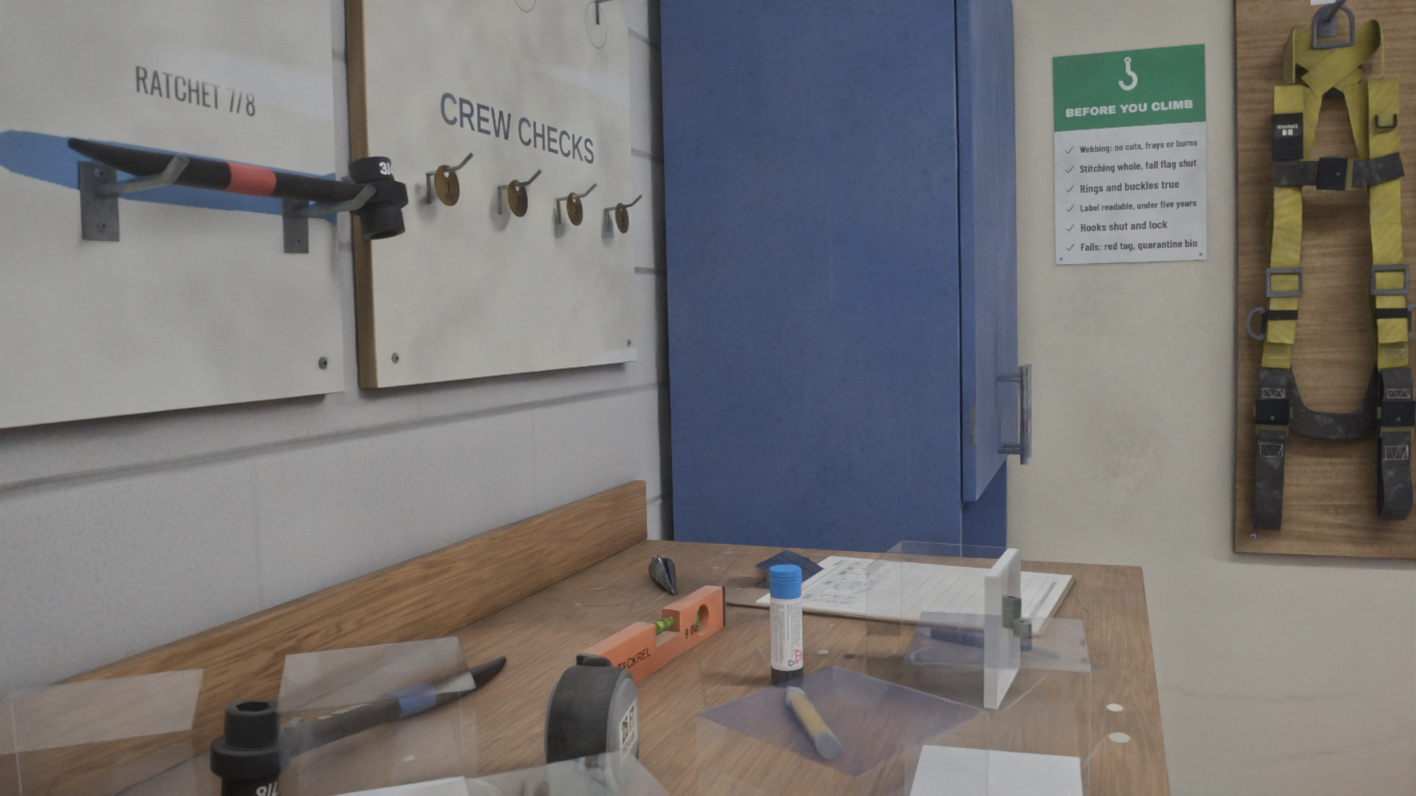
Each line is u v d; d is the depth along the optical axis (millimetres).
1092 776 638
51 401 595
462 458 1026
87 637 638
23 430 599
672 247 1437
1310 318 1736
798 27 1350
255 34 742
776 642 813
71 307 607
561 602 1083
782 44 1360
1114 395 1879
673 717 758
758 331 1401
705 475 1444
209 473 732
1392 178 1615
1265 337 1717
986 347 1421
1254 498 1789
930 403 1325
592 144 1239
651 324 1450
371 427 898
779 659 813
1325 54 1660
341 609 832
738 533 1433
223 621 742
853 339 1355
